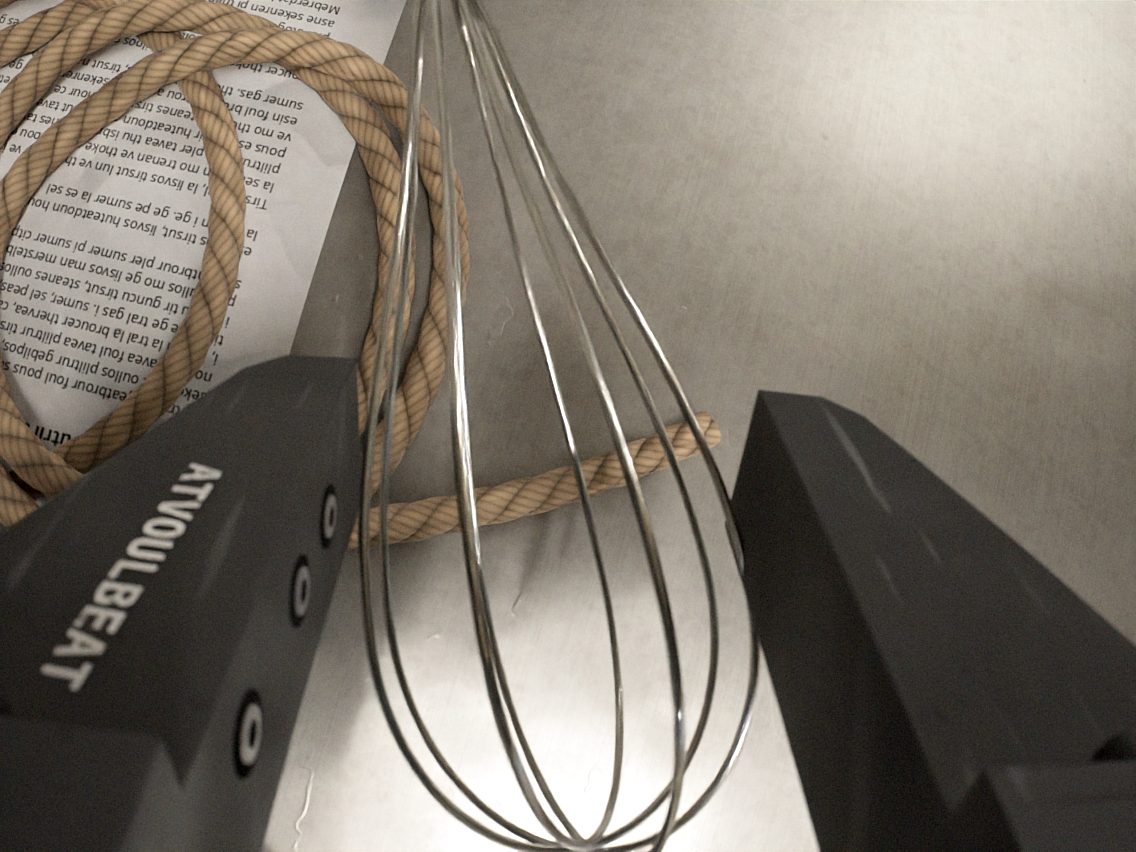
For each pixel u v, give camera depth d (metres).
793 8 0.254
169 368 0.193
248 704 0.070
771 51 0.249
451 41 0.231
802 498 0.098
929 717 0.067
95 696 0.060
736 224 0.237
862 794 0.074
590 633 0.211
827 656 0.086
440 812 0.197
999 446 0.241
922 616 0.079
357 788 0.195
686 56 0.243
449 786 0.199
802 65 0.250
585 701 0.208
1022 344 0.248
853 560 0.086
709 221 0.235
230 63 0.203
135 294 0.204
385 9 0.229
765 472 0.113
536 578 0.211
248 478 0.087
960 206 0.252
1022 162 0.261
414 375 0.204
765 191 0.240
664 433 0.143
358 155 0.221
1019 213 0.256
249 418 0.098
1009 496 0.239
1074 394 0.249
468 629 0.206
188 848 0.055
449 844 0.196
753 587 0.114
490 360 0.218
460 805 0.198
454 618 0.206
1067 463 0.244
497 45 0.136
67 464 0.180
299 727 0.195
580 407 0.220
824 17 0.255
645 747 0.208
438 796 0.113
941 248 0.248
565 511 0.215
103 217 0.205
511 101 0.142
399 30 0.229
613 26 0.241
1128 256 0.263
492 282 0.221
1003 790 0.053
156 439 0.092
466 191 0.224
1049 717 0.068
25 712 0.057
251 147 0.215
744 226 0.237
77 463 0.186
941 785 0.061
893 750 0.069
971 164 0.256
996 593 0.084
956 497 0.100
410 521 0.194
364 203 0.219
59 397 0.196
